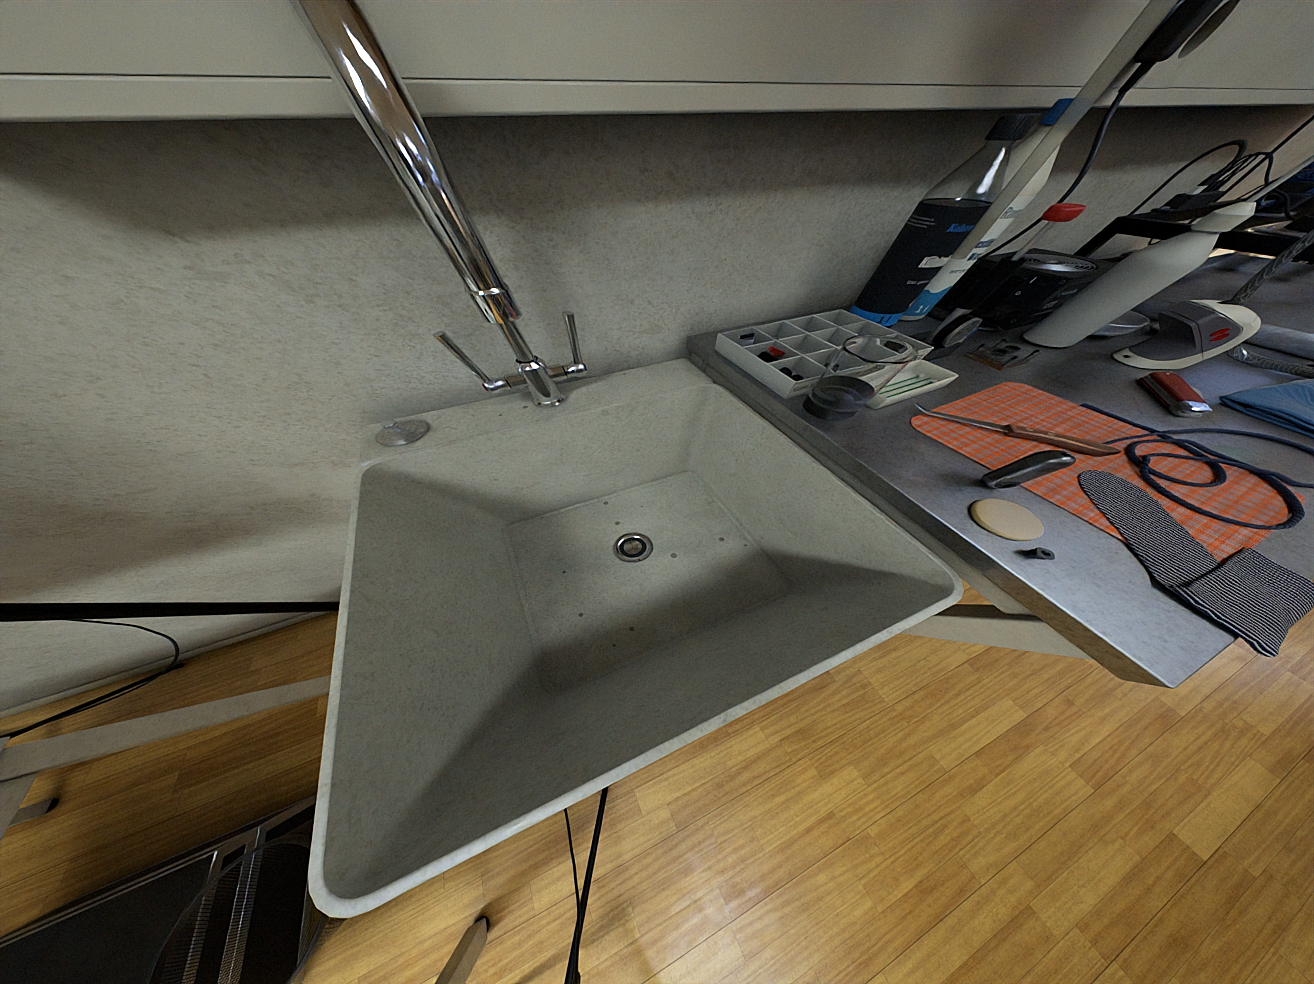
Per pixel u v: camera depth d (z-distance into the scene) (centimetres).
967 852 65.7
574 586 54.1
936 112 32.6
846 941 58.8
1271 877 63.1
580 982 56.3
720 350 43.2
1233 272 62.3
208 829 69.2
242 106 16.3
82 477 34.7
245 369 31.0
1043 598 21.4
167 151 19.1
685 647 42.7
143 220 21.0
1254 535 23.8
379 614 27.0
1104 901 61.4
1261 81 38.8
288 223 23.4
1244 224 44.7
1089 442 29.3
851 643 23.1
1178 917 60.1
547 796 18.3
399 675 25.6
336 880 16.1
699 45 20.0
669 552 58.1
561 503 62.2
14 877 65.1
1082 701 82.3
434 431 38.9
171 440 34.6
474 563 45.3
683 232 34.3
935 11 22.6
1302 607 20.5
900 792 71.6
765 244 39.2
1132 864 64.4
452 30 16.6
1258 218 44.6
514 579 54.2
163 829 69.3
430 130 21.9
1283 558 22.7
